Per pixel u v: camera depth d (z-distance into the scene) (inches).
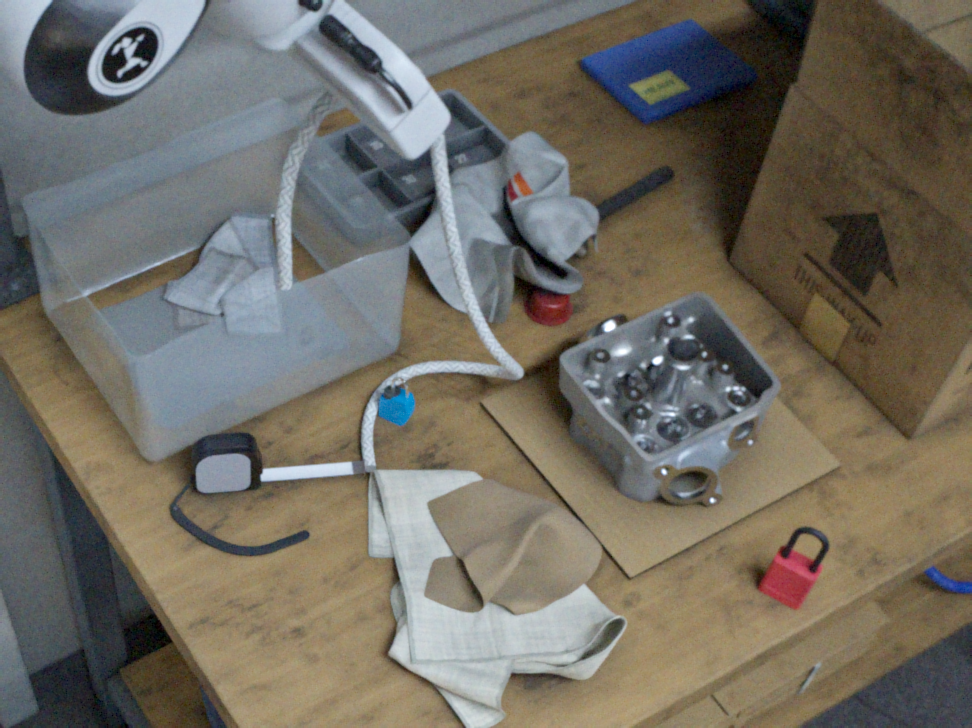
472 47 58.05
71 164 52.58
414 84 28.53
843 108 42.49
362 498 46.61
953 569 77.63
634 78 56.23
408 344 49.94
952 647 83.04
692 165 54.24
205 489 46.70
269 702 42.95
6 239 51.13
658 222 52.65
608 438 44.76
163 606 44.88
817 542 45.03
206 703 72.20
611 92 56.33
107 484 47.35
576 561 44.53
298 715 42.68
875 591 44.60
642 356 45.97
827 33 41.30
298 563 45.43
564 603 43.92
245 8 27.09
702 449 44.19
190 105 53.14
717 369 44.79
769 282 49.83
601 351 45.34
